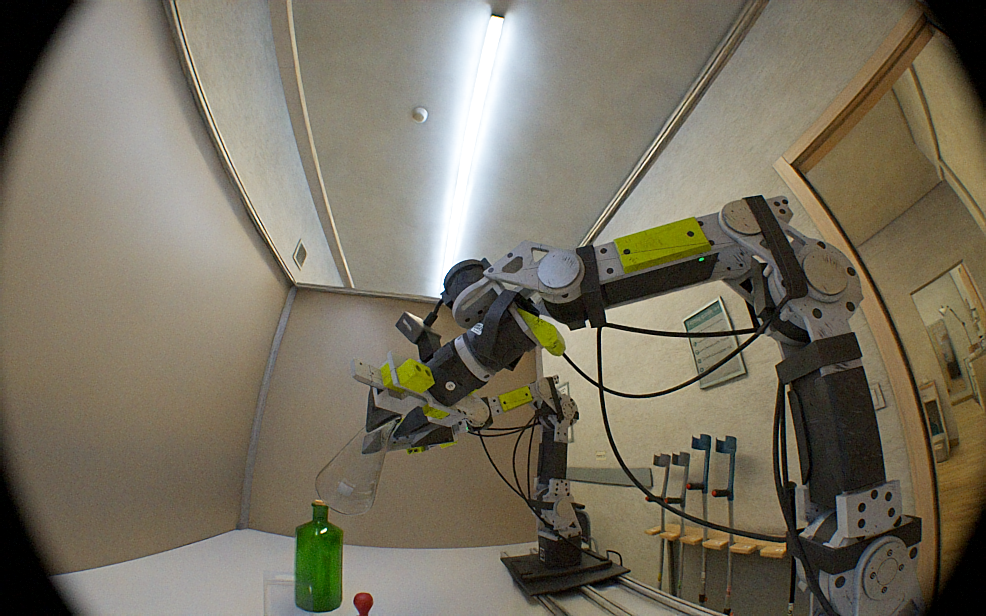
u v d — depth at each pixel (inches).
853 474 4.06
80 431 6.88
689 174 60.72
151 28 6.85
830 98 25.58
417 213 100.71
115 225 9.62
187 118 13.38
